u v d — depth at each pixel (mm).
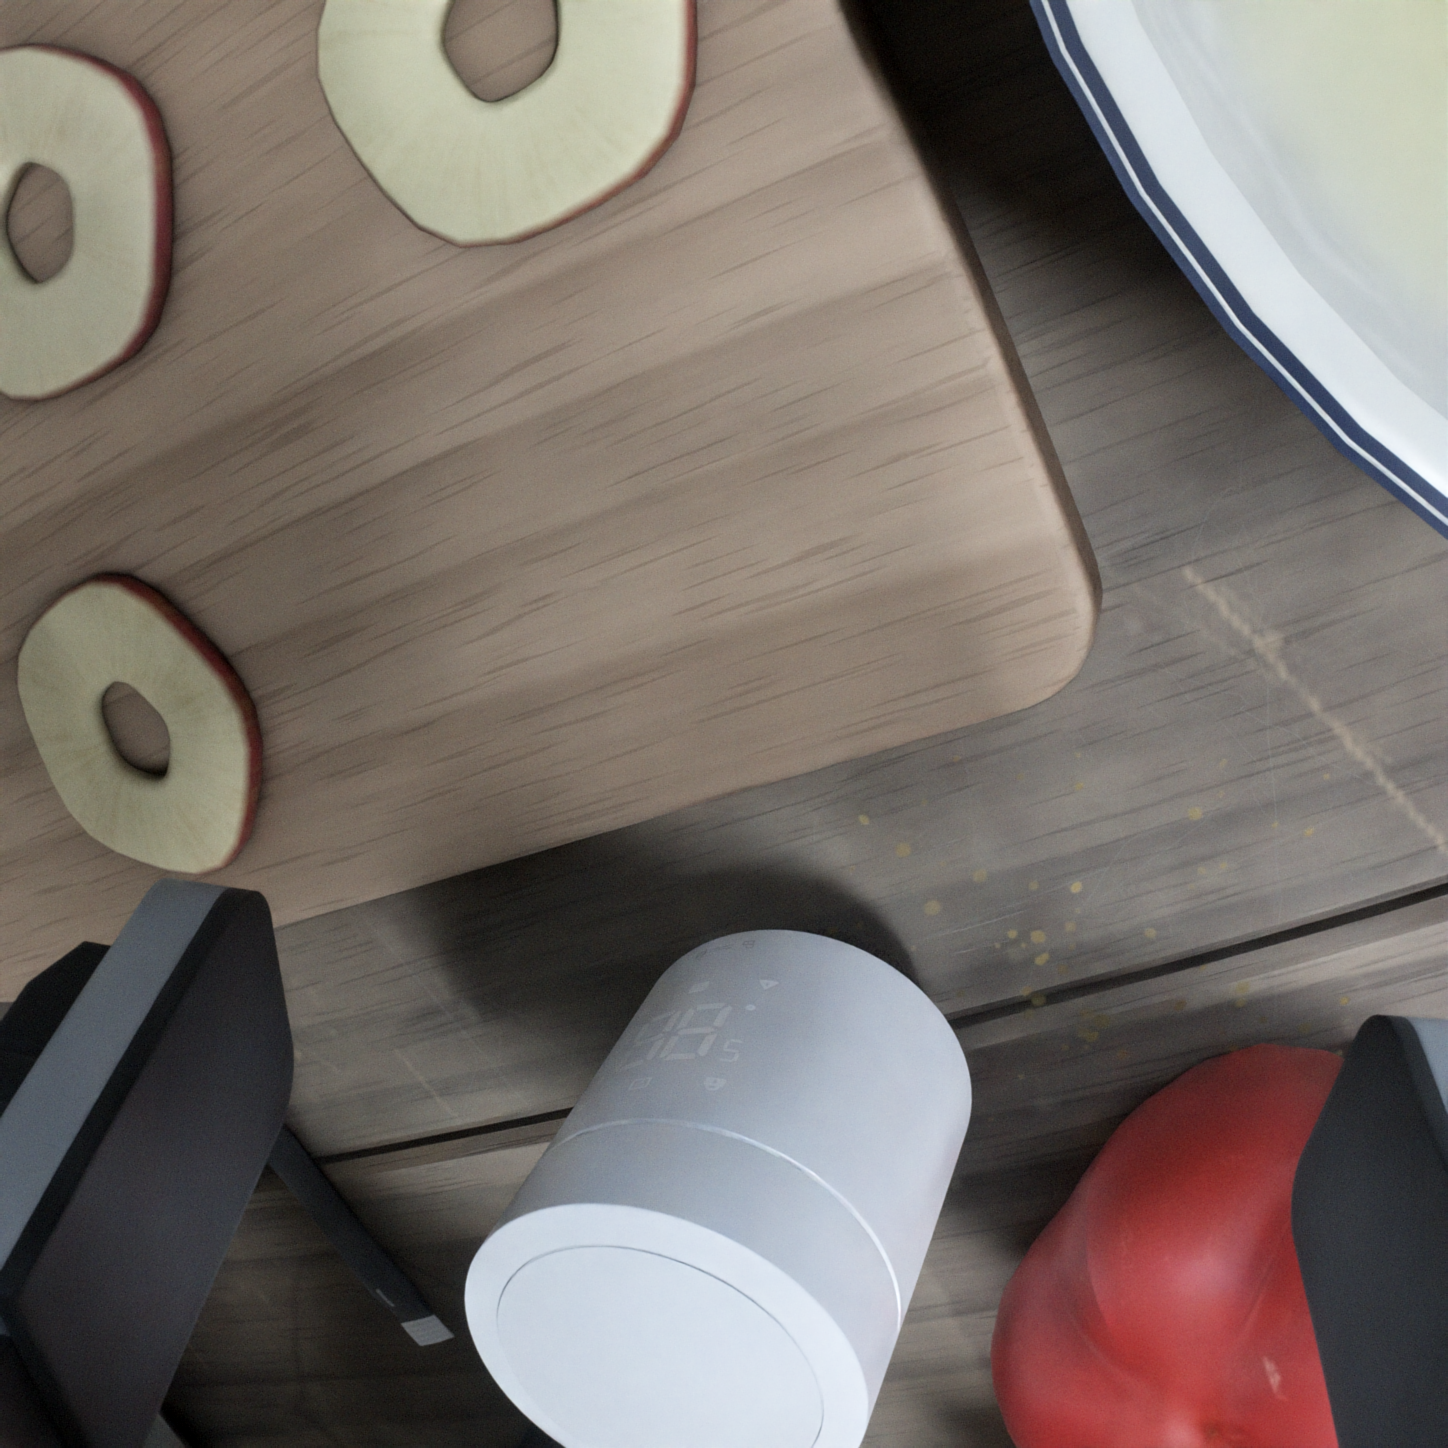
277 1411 354
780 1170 170
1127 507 199
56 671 244
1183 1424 172
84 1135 71
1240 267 117
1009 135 184
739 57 175
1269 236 117
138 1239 76
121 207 203
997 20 178
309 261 204
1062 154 183
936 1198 196
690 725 215
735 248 185
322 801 242
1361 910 217
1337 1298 88
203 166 203
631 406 198
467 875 259
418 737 231
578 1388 172
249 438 219
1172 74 115
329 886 249
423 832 238
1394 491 119
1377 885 208
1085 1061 235
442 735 229
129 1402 75
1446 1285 73
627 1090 185
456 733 228
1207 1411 170
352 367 209
